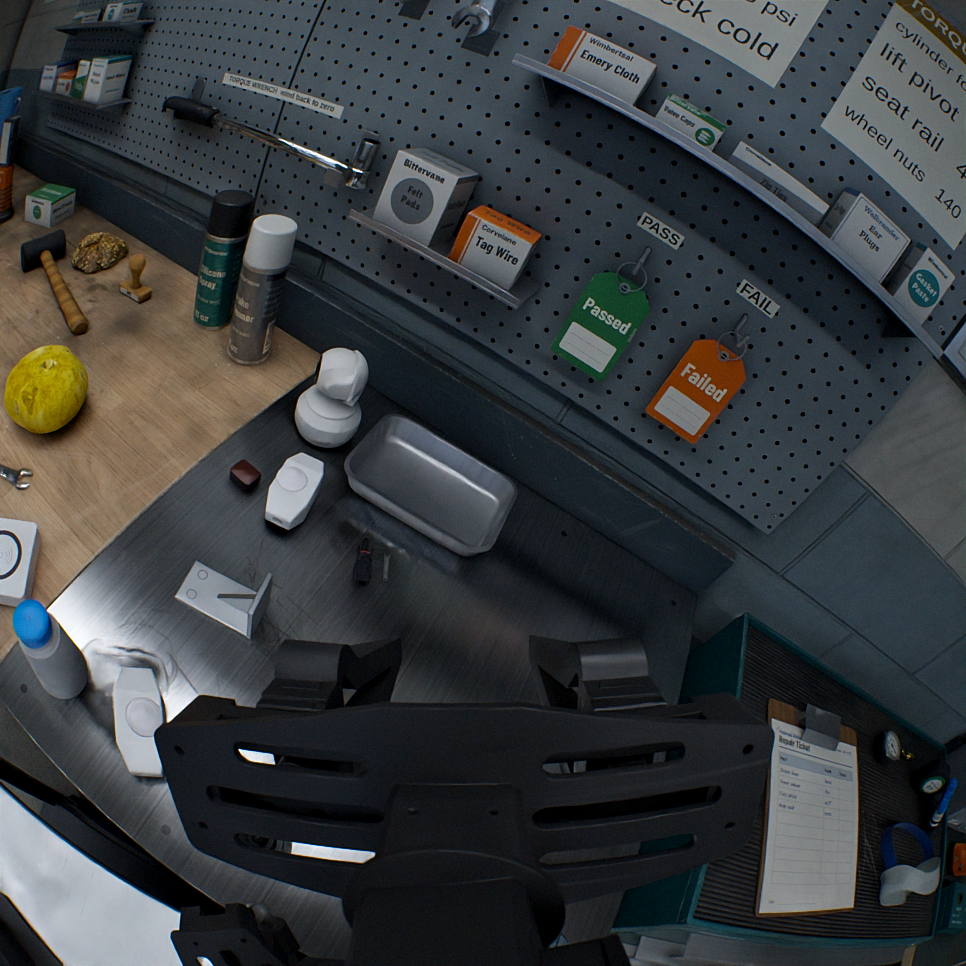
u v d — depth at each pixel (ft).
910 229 1.348
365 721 0.347
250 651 1.583
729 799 0.364
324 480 2.162
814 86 1.216
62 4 1.591
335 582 1.892
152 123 2.103
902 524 2.044
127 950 0.785
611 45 1.243
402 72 1.681
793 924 1.347
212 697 0.419
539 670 0.662
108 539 1.556
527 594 2.218
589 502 2.557
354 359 2.080
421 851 0.238
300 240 2.278
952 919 1.453
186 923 0.467
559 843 0.359
